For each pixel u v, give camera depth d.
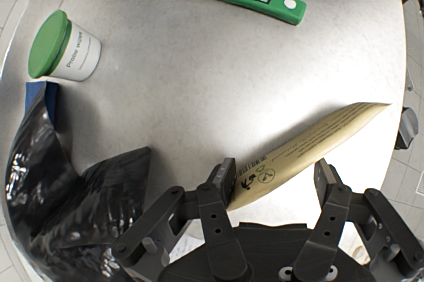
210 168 0.181
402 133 0.703
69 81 0.183
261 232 0.071
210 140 0.179
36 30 0.150
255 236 0.070
